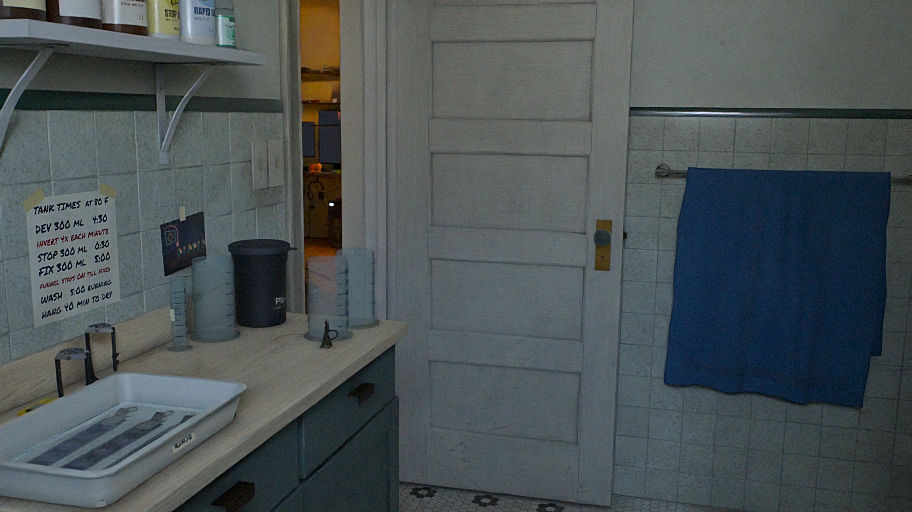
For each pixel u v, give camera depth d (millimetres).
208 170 1794
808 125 2682
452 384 3009
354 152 3185
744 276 2707
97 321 1481
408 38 2835
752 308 2753
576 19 2690
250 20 1938
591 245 2794
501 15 2747
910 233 2655
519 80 2778
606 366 2846
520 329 2914
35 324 1339
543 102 2770
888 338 2721
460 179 2881
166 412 1238
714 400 2900
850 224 2620
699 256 2751
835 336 2694
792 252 2673
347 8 3103
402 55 2849
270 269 1767
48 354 1346
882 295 2659
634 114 2818
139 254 1584
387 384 1807
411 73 2852
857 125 2645
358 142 3175
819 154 2687
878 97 2623
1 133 1219
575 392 2901
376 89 2935
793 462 2863
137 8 1329
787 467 2871
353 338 1706
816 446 2834
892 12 2575
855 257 2627
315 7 8810
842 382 2704
